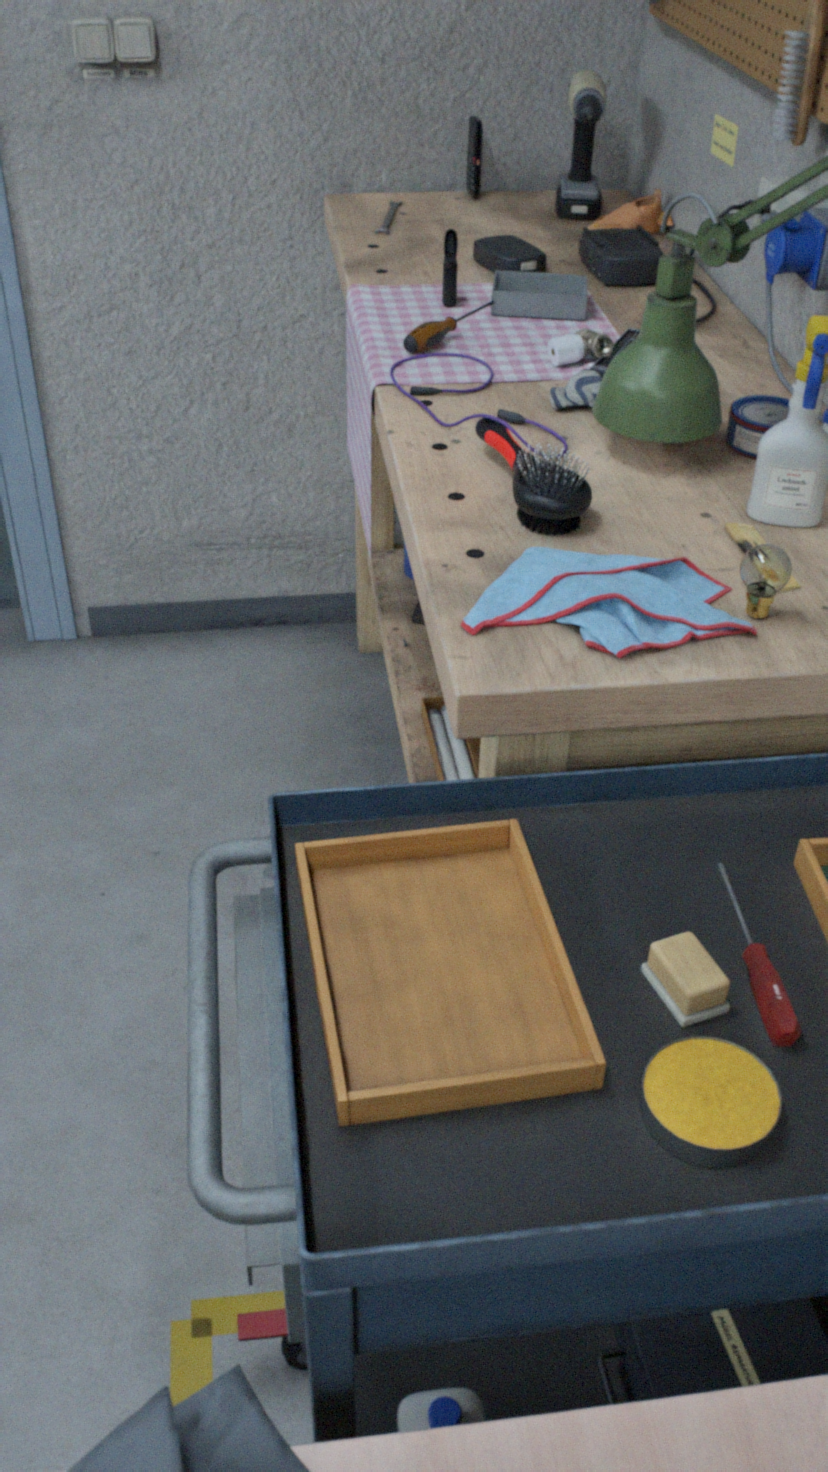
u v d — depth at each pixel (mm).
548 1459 750
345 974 963
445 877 1045
